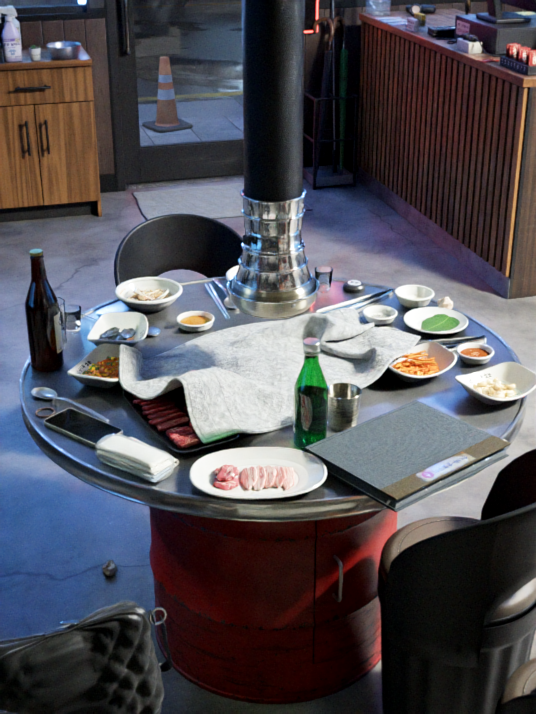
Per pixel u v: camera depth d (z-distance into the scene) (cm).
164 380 226.7
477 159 462.2
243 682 241.3
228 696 243.8
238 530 223.8
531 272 452.2
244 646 236.8
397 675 224.6
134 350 231.3
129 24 569.9
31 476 329.3
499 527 191.1
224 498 191.1
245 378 220.8
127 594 277.8
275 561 226.1
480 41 468.3
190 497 190.9
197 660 244.9
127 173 603.1
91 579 283.5
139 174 605.2
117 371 231.4
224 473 194.2
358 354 237.8
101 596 277.1
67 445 207.9
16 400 373.9
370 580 239.8
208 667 243.6
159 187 601.5
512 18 464.4
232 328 254.5
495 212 452.3
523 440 348.3
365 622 243.7
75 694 166.5
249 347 245.1
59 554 293.4
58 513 311.2
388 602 212.4
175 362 238.5
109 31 557.8
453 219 494.2
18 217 548.5
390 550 222.9
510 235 442.8
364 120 584.8
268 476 194.9
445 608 203.2
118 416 218.3
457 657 207.8
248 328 254.5
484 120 451.7
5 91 514.4
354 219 550.3
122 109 587.5
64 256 502.5
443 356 235.7
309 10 580.3
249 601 231.2
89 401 224.2
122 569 287.3
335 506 190.8
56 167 536.3
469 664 208.1
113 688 169.3
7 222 547.2
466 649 206.8
